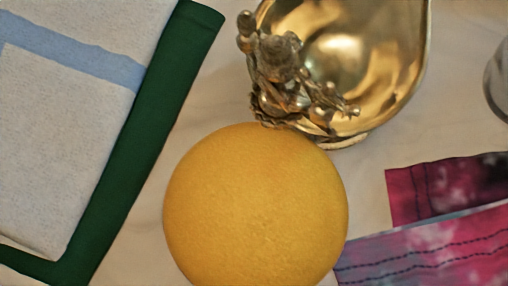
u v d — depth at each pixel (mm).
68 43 447
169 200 390
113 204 434
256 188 371
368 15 418
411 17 408
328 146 445
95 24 448
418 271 430
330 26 422
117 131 436
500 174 441
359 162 445
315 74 421
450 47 457
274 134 387
